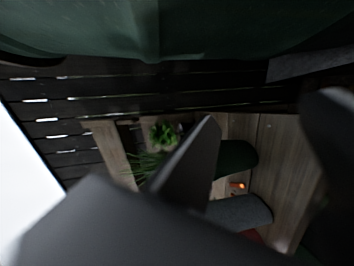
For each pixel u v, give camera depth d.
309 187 0.149
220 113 0.332
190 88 0.650
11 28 0.154
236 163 0.210
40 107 0.562
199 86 0.655
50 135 0.614
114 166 0.637
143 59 0.245
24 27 0.152
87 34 0.167
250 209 0.217
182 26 0.160
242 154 0.216
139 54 0.224
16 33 0.163
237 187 0.296
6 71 0.495
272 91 0.743
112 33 0.166
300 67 0.410
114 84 0.581
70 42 0.186
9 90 0.520
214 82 0.661
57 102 0.567
